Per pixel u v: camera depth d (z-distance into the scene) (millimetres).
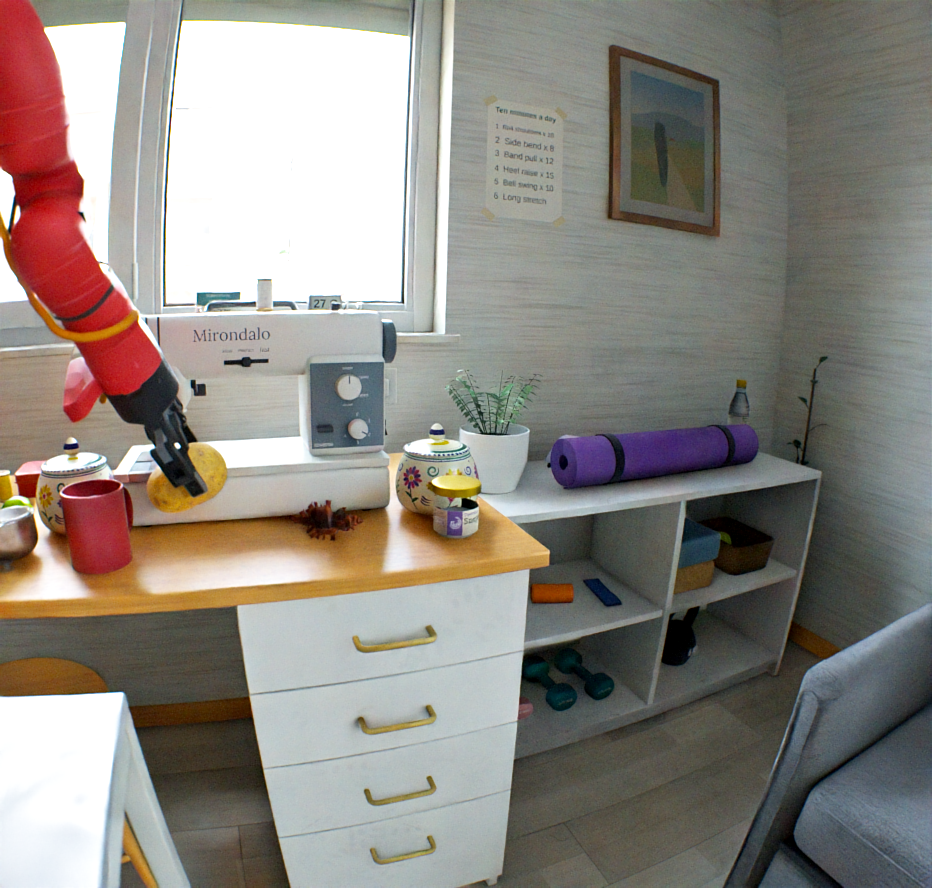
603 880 949
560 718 1373
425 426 1439
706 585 1460
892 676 733
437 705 778
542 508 1175
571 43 1357
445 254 1375
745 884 768
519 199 1401
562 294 1499
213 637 1349
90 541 612
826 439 1687
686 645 1558
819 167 1588
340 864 785
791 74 1608
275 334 813
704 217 1600
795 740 713
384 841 804
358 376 854
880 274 1445
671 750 1328
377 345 872
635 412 1660
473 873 894
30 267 400
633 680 1470
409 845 824
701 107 1523
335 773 744
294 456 865
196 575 649
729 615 1806
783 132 1676
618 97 1416
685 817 1099
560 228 1458
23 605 537
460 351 1432
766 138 1653
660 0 1418
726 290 1700
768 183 1688
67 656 1215
